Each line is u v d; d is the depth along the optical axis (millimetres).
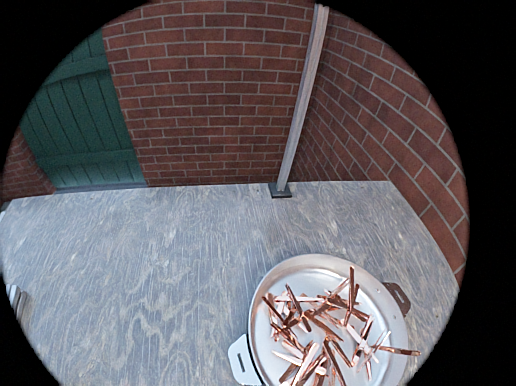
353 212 565
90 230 498
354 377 314
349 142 1011
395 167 733
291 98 1337
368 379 308
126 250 466
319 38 313
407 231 527
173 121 1402
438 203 560
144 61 1090
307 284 425
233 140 1556
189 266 446
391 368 306
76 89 1216
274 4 907
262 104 1360
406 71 589
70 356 318
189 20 952
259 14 951
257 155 1676
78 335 344
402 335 318
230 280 429
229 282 426
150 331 360
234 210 556
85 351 328
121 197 575
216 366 329
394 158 733
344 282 397
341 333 362
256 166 1760
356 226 533
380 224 540
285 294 398
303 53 1120
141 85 1194
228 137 1534
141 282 419
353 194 614
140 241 483
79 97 1262
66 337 338
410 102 615
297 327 370
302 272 442
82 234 489
